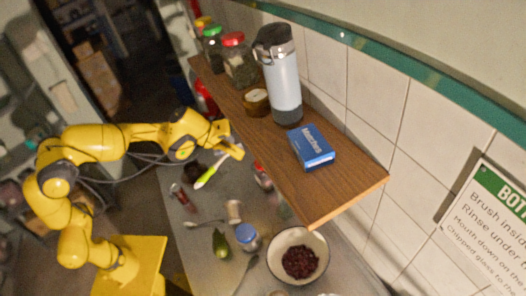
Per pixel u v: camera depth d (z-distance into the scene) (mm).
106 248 866
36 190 565
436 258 482
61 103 1792
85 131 595
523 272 275
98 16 4839
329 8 449
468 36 245
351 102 534
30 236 1989
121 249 972
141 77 4583
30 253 2186
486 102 256
